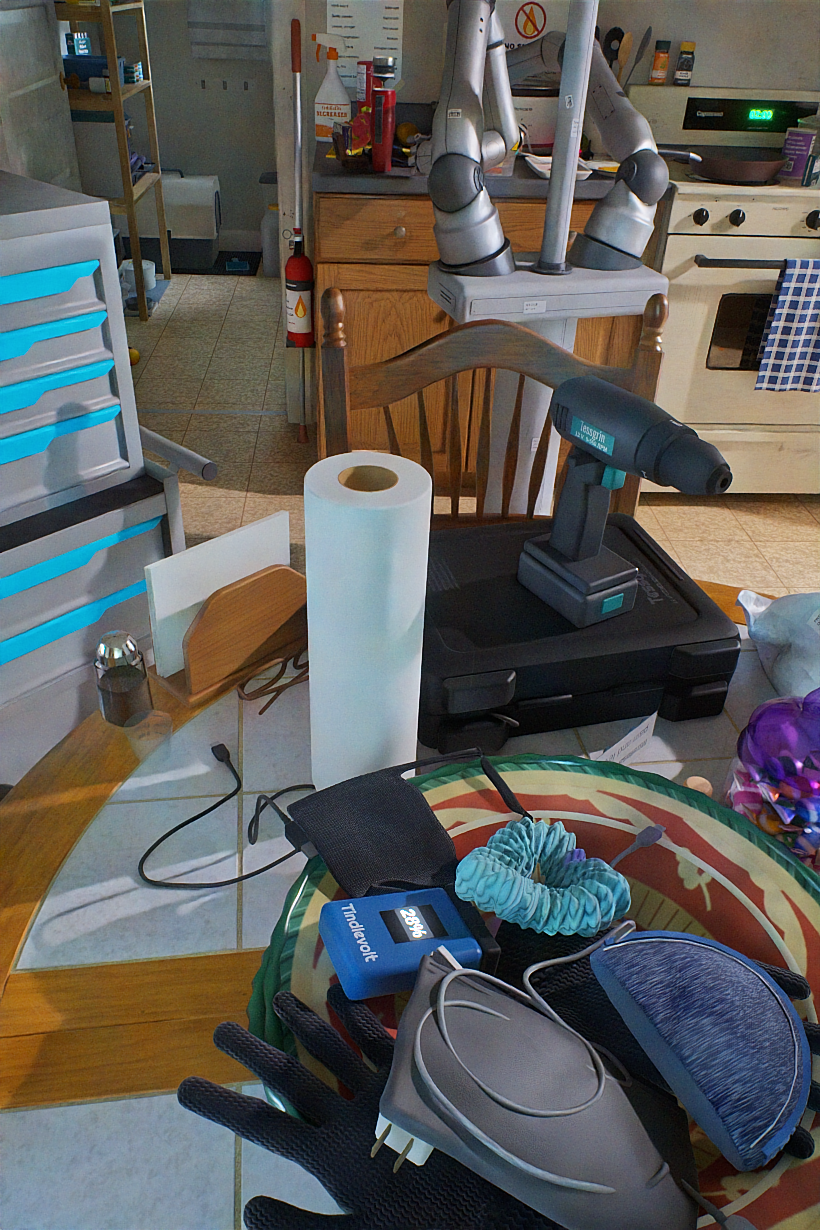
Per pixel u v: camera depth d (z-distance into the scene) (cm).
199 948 64.5
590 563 83.5
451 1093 43.6
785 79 276.9
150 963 63.4
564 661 79.7
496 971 58.4
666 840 66.1
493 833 66.9
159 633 84.2
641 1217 43.3
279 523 89.3
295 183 278.4
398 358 121.0
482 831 66.8
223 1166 52.8
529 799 68.6
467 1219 43.1
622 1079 50.0
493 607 85.6
